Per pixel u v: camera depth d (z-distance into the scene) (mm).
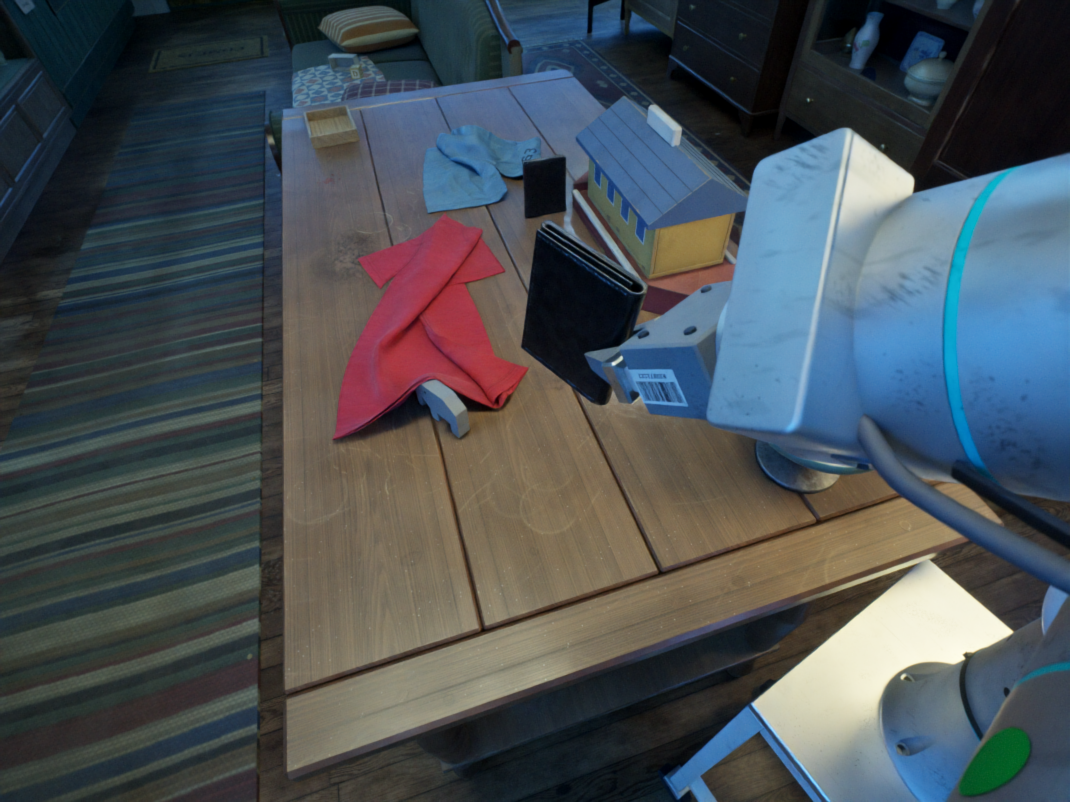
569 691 1024
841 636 629
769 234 181
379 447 709
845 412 167
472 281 931
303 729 503
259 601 1351
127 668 1256
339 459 698
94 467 1625
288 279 949
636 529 625
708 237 841
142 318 2068
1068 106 1482
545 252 337
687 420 725
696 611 563
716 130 2987
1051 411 131
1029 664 152
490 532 627
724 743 705
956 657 612
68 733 1173
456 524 636
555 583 586
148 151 2991
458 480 674
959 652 615
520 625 558
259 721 1182
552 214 1063
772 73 2710
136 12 4704
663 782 1078
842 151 164
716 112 3137
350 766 1125
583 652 540
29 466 1634
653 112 840
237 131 3129
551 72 1549
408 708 512
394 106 1423
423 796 1089
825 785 539
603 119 939
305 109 1425
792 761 561
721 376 185
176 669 1252
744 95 2848
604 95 3327
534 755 1129
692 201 765
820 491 647
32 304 2149
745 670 1160
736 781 1092
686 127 3010
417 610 571
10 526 1504
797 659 1235
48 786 1112
